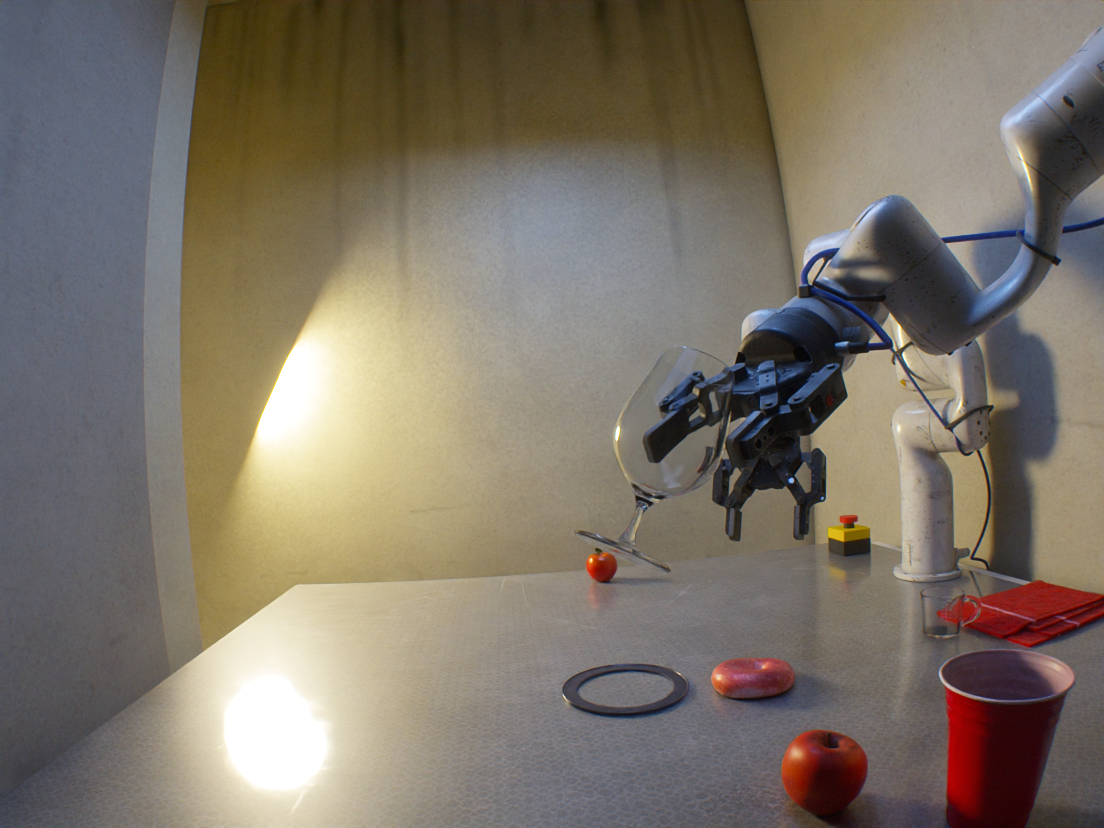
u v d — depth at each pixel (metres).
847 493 1.519
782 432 0.386
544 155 1.723
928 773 0.402
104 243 0.760
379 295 1.689
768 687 0.599
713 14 1.767
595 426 1.697
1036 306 0.836
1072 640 0.570
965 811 0.314
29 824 0.354
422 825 0.421
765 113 1.758
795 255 1.720
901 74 1.091
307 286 1.682
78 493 0.686
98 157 0.729
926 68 1.007
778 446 0.715
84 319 0.716
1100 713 0.404
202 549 1.640
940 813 0.347
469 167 1.713
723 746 0.514
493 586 1.228
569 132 1.729
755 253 1.736
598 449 1.695
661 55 1.752
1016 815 0.292
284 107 1.700
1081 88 0.307
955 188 1.000
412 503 1.670
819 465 0.672
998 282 0.423
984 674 0.367
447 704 0.660
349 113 1.707
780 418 0.383
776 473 0.704
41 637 0.575
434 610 1.066
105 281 0.766
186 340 1.662
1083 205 0.704
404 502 1.669
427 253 1.699
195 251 1.673
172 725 0.579
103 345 0.762
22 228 0.583
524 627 0.942
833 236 0.920
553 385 1.697
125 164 0.802
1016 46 0.761
